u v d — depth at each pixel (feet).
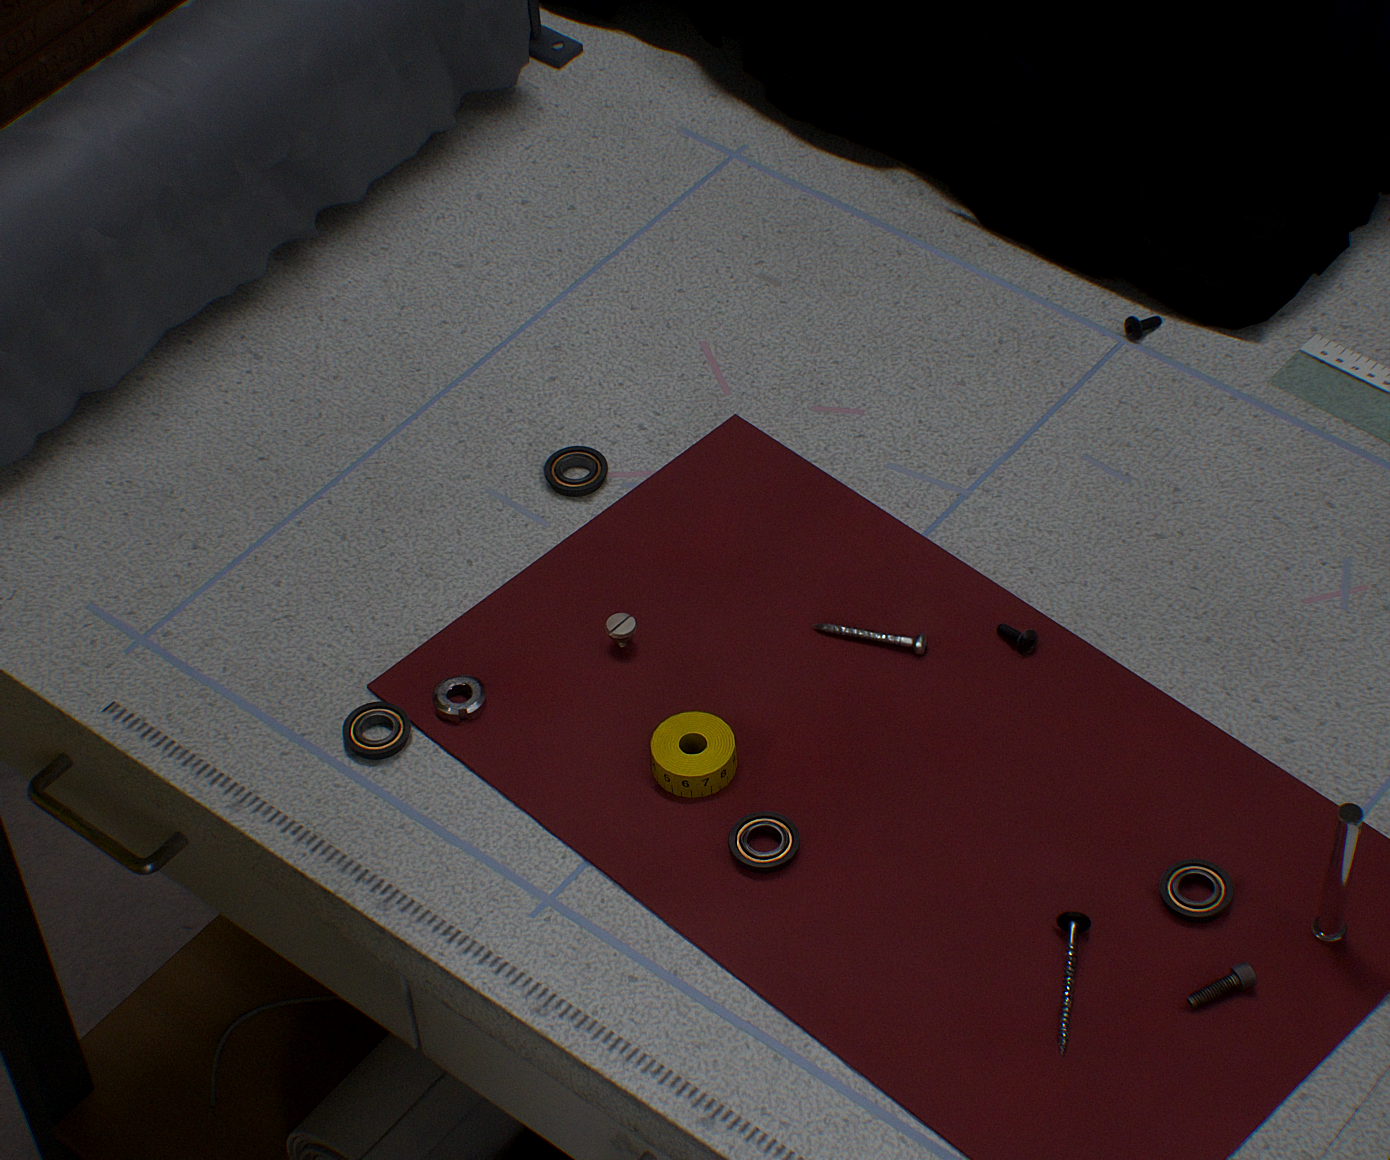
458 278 5.644
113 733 4.900
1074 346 5.448
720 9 5.913
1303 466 5.214
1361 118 5.630
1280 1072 4.352
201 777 4.828
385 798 4.782
